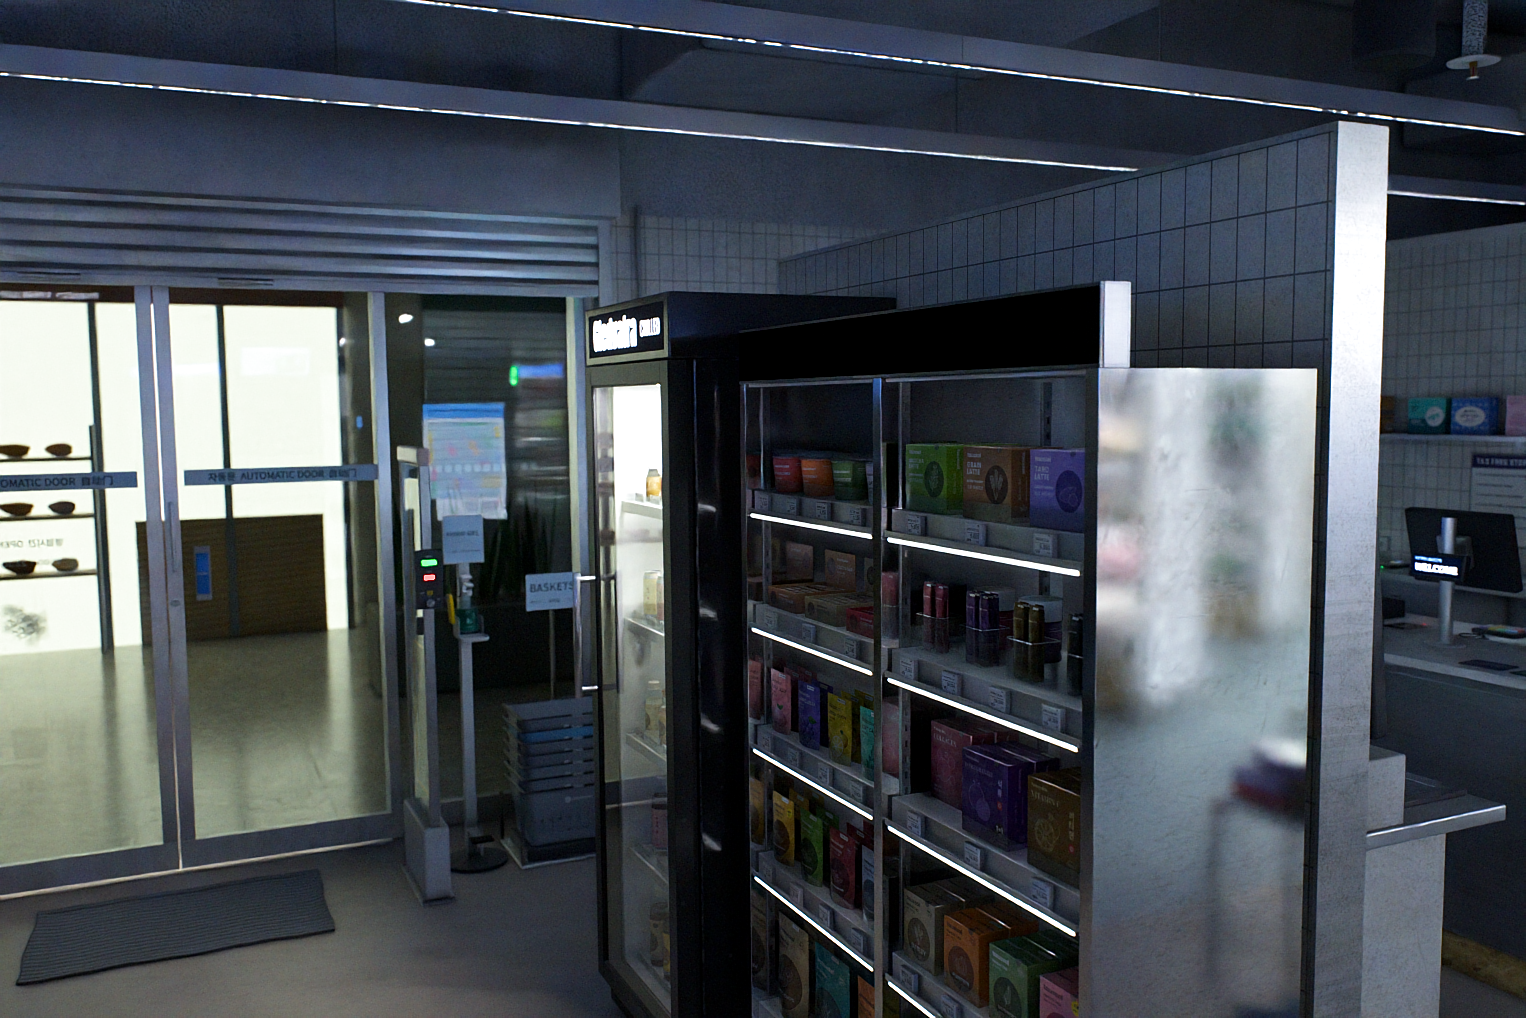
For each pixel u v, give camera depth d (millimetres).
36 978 3818
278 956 3978
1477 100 6559
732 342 2945
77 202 4279
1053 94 6013
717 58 4515
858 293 3288
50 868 4528
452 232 4802
